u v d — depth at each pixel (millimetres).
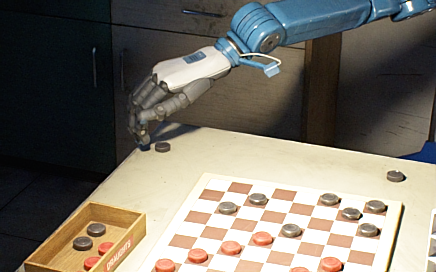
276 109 2869
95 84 3013
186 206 1612
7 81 3167
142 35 2923
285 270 1440
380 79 3181
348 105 3258
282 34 1815
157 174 1737
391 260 1488
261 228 1550
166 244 1503
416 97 3163
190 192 1657
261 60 2820
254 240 1506
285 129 2887
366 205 1622
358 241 1518
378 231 1546
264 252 1485
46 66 3090
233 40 1799
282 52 2787
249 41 1792
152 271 1434
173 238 1519
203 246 1499
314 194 1655
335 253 1485
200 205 1616
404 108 3194
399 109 3201
